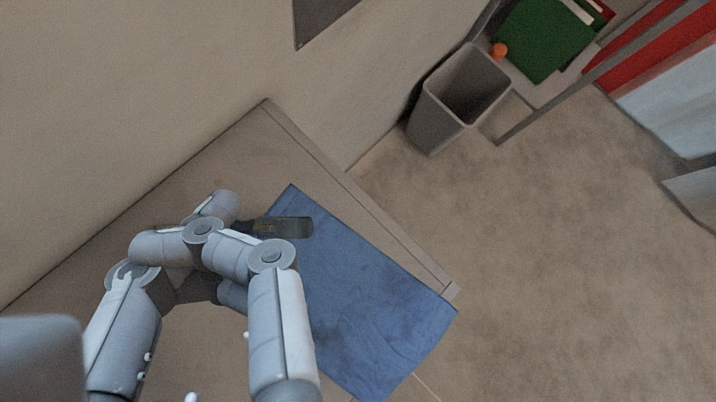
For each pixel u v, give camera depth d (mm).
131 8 248
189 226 134
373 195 1578
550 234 1642
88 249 422
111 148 338
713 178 1734
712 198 1729
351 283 449
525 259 1598
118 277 124
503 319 1522
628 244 1680
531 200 1670
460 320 1498
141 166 396
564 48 1241
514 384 1464
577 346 1535
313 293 440
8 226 313
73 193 345
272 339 93
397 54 834
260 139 480
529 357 1498
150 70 303
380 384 425
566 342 1533
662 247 1699
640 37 949
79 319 404
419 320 447
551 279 1591
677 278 1671
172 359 406
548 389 1477
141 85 308
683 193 1785
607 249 1660
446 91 1610
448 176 1645
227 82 401
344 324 436
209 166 463
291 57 468
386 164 1620
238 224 428
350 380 422
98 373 96
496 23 1487
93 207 386
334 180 480
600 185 1736
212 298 147
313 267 448
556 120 1792
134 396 101
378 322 442
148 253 127
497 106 1767
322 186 476
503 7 1527
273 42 411
